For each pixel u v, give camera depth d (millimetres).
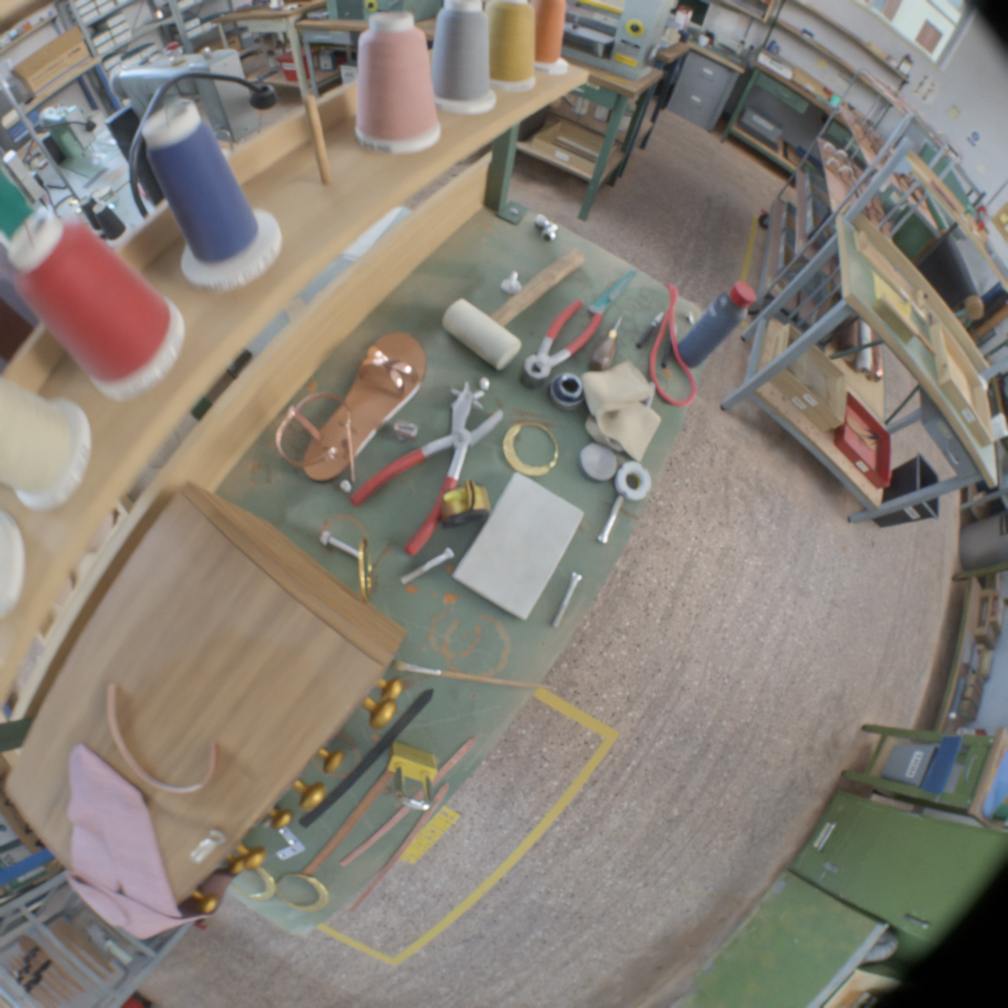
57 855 186
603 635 1273
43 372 214
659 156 2199
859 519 1282
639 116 1543
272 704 264
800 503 1400
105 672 264
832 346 1498
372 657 277
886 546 1302
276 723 259
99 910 164
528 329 600
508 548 479
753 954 481
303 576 328
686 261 1832
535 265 644
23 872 426
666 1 820
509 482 520
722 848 924
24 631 169
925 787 443
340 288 507
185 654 274
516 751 1151
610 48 1166
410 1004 705
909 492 1073
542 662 452
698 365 570
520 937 857
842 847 615
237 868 312
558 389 544
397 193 269
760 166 2325
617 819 1035
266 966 766
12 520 184
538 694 1215
